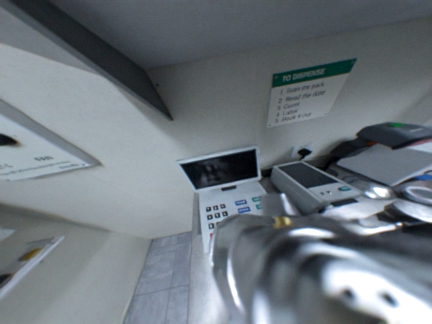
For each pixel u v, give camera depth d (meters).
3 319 0.361
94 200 0.457
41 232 0.486
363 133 0.267
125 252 0.783
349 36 0.208
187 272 0.789
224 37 0.146
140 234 0.892
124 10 0.086
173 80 0.214
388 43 0.226
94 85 0.201
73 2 0.074
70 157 0.266
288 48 0.207
